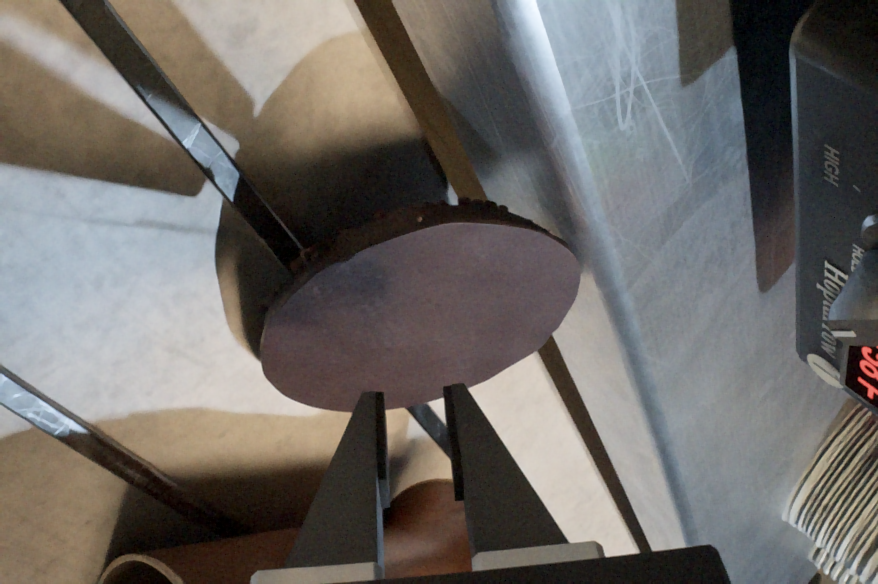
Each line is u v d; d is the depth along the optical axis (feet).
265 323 0.830
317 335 0.862
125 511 0.930
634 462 1.425
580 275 0.914
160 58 0.686
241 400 0.954
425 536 1.092
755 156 0.934
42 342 0.753
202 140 0.742
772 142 0.943
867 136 0.703
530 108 0.692
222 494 1.017
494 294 0.883
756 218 1.017
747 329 1.186
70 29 0.626
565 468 1.580
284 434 1.031
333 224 0.903
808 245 0.909
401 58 1.090
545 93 0.670
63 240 0.716
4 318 0.716
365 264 0.792
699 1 0.723
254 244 0.851
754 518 1.808
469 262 0.830
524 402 1.352
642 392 1.089
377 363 0.931
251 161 0.797
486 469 0.662
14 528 0.841
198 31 0.694
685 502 1.431
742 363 1.244
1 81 0.613
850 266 0.872
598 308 0.951
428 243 0.792
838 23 0.672
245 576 0.883
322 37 0.773
